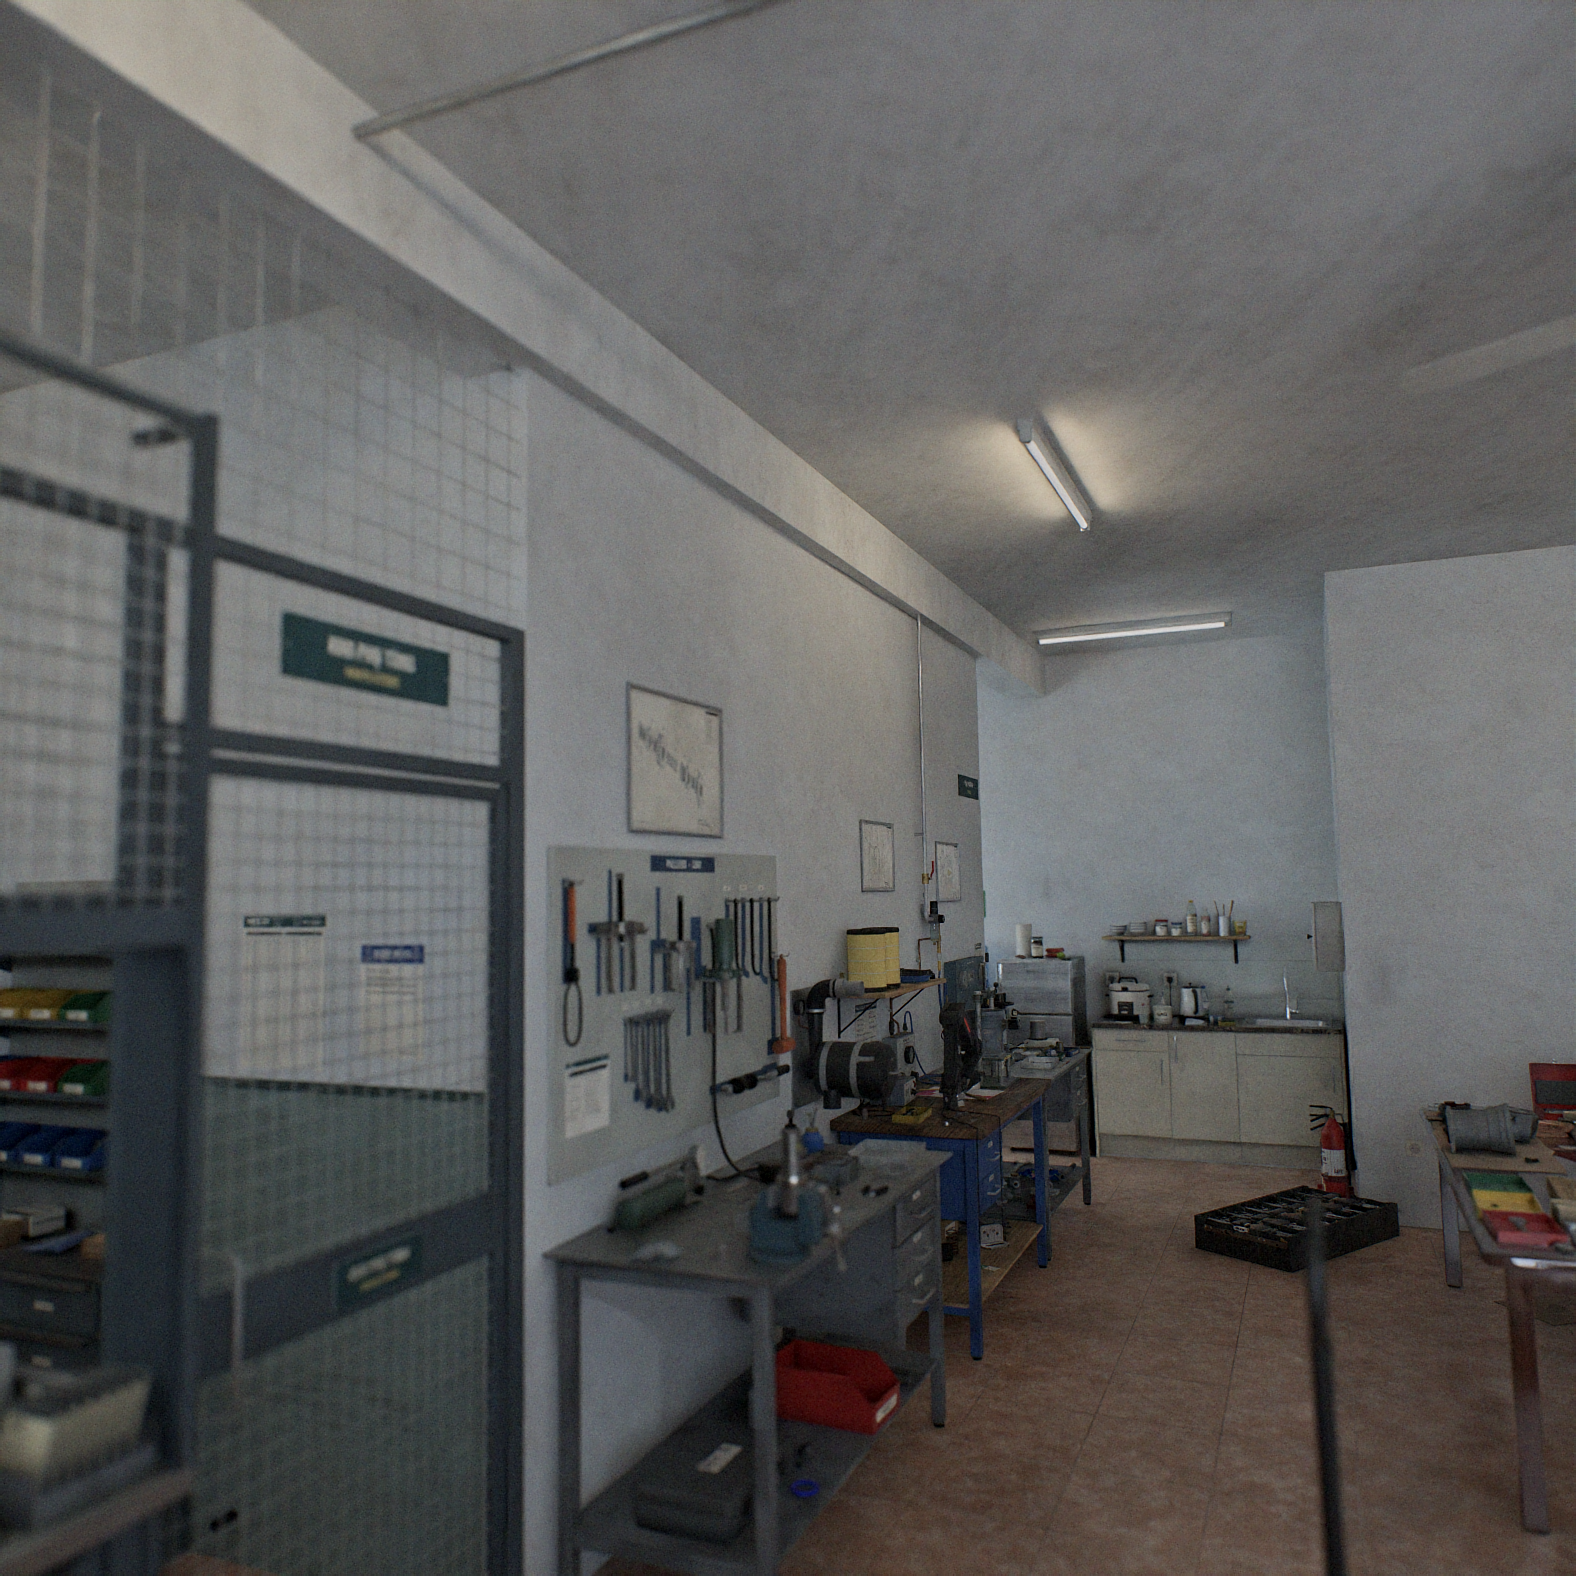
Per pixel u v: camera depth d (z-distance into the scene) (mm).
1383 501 5447
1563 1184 3922
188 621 1989
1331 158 2856
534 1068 3081
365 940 3274
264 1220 3339
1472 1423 4001
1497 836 6251
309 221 2502
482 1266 2882
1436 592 6444
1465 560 6402
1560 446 4791
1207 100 2637
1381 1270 5588
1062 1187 6415
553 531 3282
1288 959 8173
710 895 3971
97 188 2890
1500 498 5433
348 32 2384
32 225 3042
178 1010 1949
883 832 5645
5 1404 1979
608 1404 3312
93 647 3778
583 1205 3250
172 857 2145
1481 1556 3215
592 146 2761
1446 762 6367
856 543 5306
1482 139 2793
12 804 3871
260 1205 3349
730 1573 2839
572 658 3335
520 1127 3015
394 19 2351
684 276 3350
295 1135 3319
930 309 3566
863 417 4373
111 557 3776
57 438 3917
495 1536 2858
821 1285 3792
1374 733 6511
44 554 3900
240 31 2284
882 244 3202
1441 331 3768
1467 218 3126
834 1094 4516
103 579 3783
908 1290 3792
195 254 3192
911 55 2478
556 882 3173
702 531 4100
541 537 3228
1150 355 3902
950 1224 5475
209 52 2214
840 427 4464
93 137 2092
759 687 4462
